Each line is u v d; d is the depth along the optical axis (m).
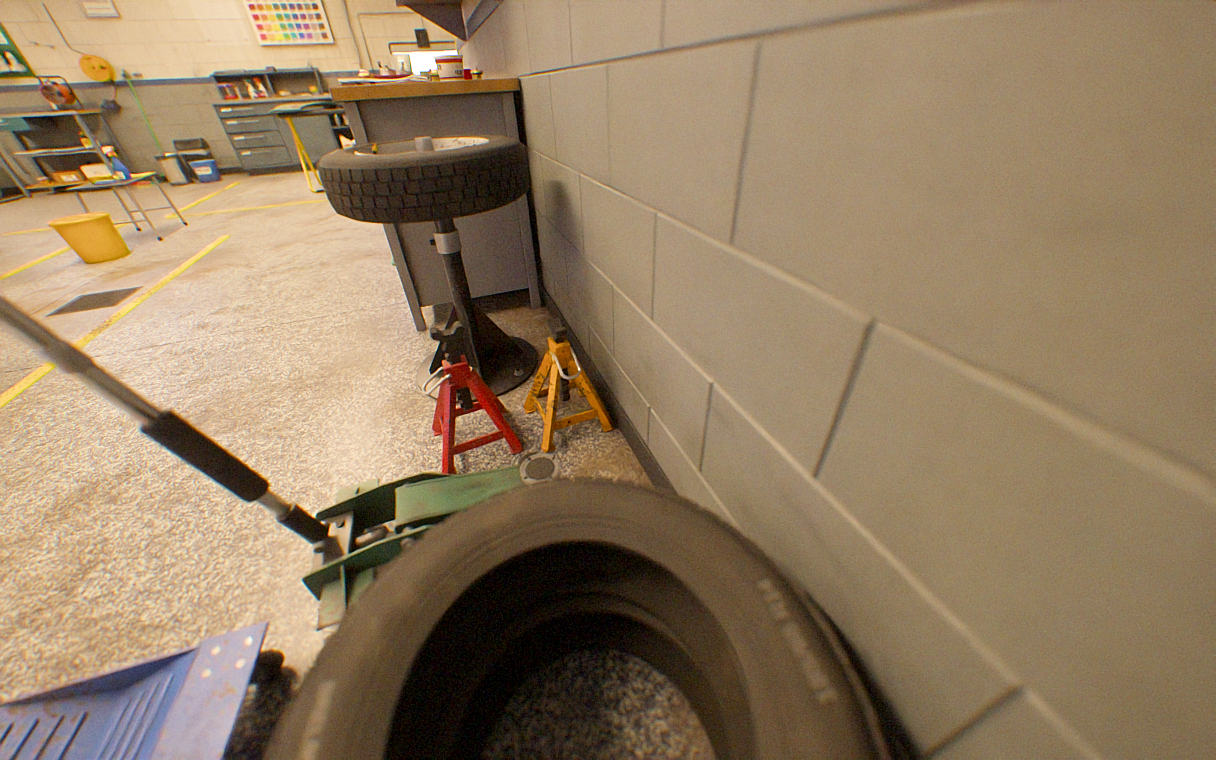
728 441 0.667
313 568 0.799
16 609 0.868
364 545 0.858
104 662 0.776
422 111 1.420
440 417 1.200
